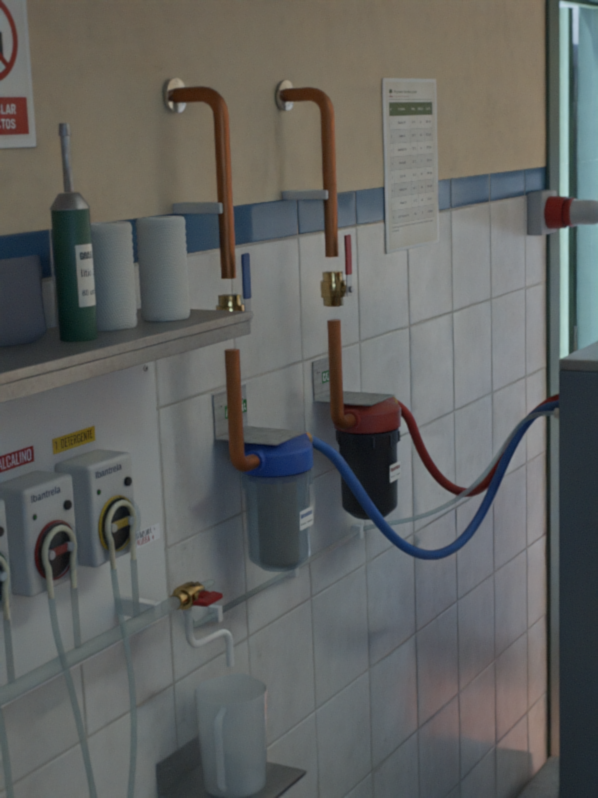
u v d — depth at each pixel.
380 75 2.461
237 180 2.080
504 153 2.987
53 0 1.696
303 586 2.338
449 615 2.889
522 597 3.260
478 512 2.534
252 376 2.155
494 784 3.180
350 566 2.483
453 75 2.732
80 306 1.594
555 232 3.263
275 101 2.159
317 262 2.308
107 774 1.894
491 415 3.020
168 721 2.014
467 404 2.903
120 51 1.816
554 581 3.417
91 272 1.600
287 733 2.323
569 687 2.468
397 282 2.575
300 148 2.235
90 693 1.849
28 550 1.617
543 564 3.373
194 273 1.997
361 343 2.466
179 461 1.995
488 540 3.051
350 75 2.365
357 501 2.314
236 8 2.048
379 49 2.452
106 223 1.698
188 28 1.946
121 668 1.906
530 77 3.091
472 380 2.915
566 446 2.387
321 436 2.358
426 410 2.723
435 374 2.749
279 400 2.229
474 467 2.955
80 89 1.751
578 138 4.173
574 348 4.270
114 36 1.804
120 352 1.577
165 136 1.915
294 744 2.345
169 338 1.658
